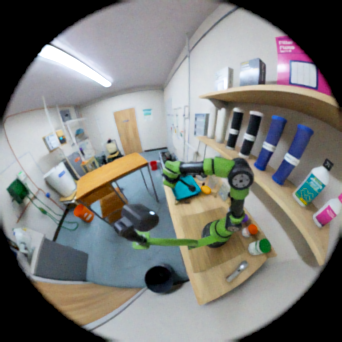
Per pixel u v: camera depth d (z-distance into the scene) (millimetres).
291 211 115
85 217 1110
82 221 1184
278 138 184
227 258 323
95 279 457
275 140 195
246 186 157
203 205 669
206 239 342
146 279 475
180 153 2058
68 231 907
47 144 646
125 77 1259
